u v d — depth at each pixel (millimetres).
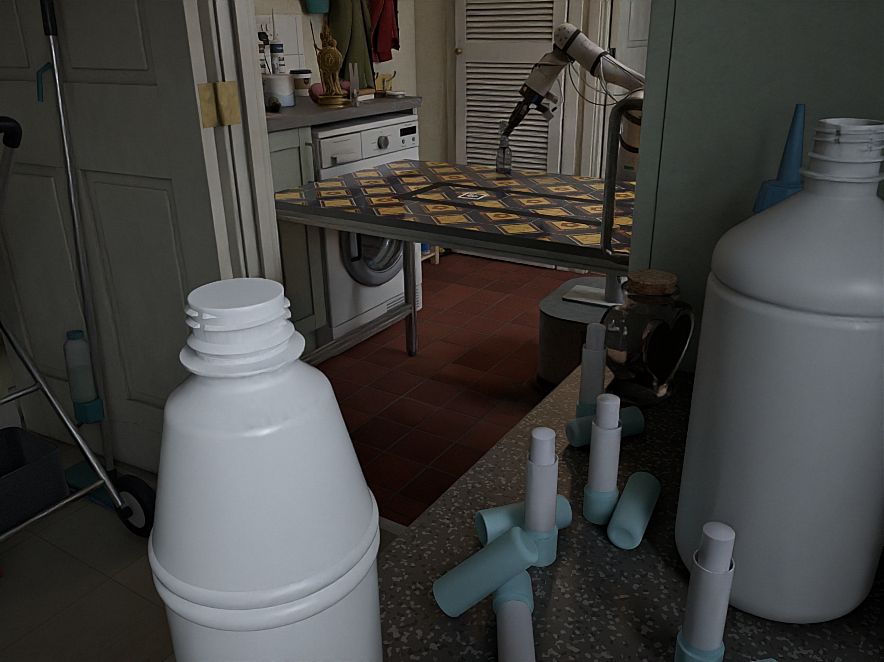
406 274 2687
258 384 190
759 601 337
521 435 508
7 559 1760
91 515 1915
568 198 1960
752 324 301
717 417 328
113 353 1971
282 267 2100
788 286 286
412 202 1939
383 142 2725
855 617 350
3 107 1825
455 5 3558
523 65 3481
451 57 3691
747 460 319
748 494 323
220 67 1574
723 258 315
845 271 278
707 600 296
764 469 315
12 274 2075
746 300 303
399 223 1781
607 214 618
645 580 375
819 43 474
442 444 2219
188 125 1568
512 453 487
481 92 3643
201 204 1631
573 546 400
